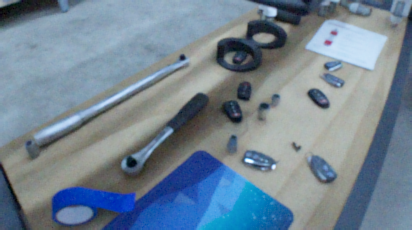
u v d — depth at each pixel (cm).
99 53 129.0
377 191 58.6
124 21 160.0
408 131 73.7
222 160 50.1
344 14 105.6
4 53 133.9
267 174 46.4
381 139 51.0
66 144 55.1
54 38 145.7
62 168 49.7
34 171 48.9
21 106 97.0
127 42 137.1
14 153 52.7
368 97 61.4
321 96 61.6
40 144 53.0
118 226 39.3
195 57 82.9
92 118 61.9
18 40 146.3
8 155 52.2
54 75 114.4
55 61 124.5
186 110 58.5
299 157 48.9
